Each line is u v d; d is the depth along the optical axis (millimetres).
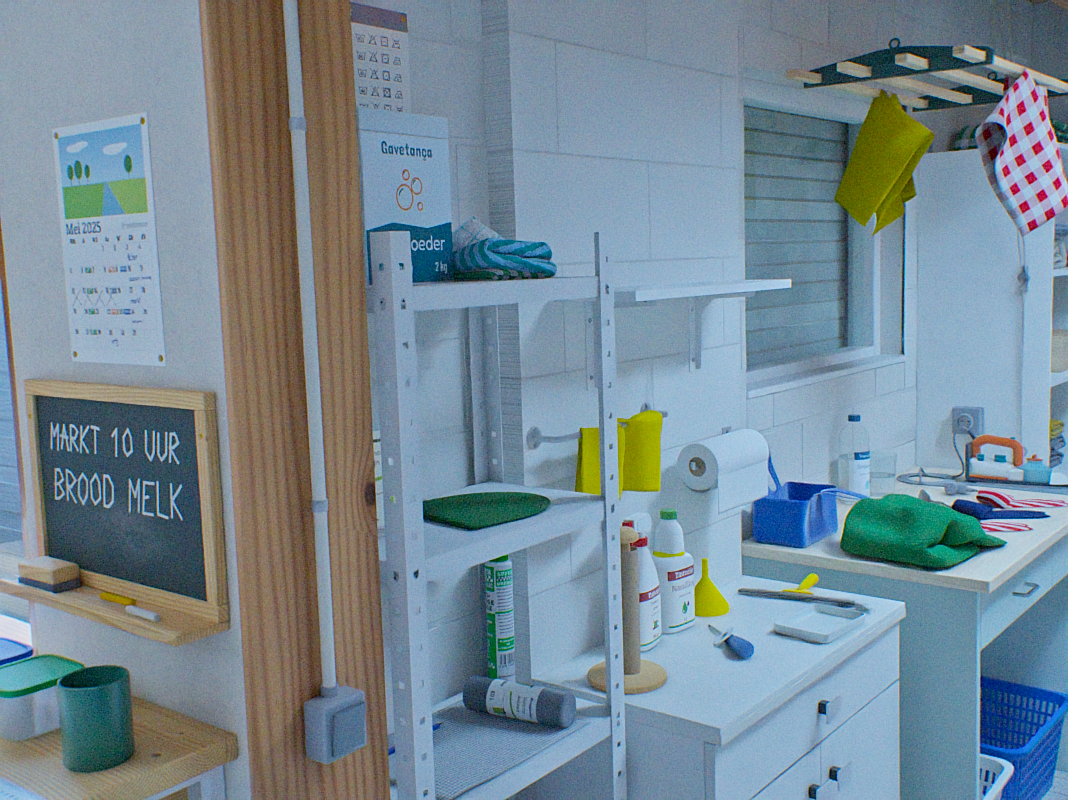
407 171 1595
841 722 2230
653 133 2295
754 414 2824
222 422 1299
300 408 1348
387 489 1467
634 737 1932
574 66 2078
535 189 2006
